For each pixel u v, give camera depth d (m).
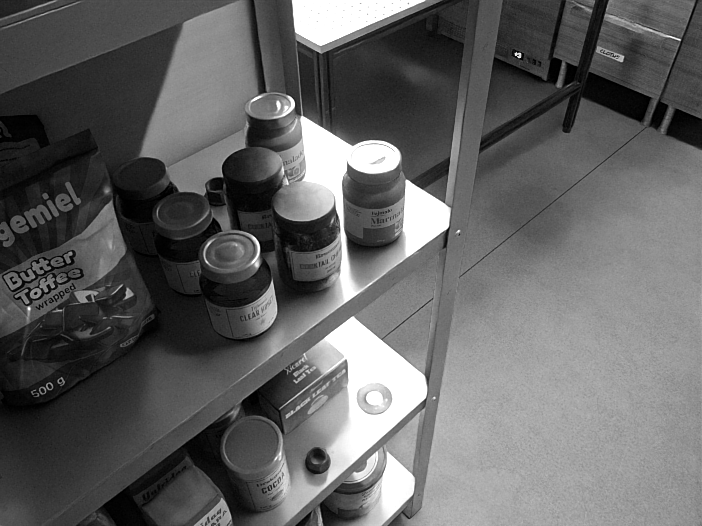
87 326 0.549
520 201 2.099
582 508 1.383
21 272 0.487
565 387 1.598
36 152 0.472
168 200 0.632
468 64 0.626
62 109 0.695
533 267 1.889
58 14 0.305
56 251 0.493
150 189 0.649
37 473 0.535
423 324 1.748
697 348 1.673
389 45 2.862
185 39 0.757
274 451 0.818
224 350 0.621
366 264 0.699
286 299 0.666
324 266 0.643
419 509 1.387
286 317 0.649
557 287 1.832
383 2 1.396
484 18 0.555
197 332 0.637
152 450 0.558
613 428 1.516
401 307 1.791
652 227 2.000
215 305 0.588
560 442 1.494
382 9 1.371
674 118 2.420
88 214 0.505
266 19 0.815
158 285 0.683
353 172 0.652
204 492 0.761
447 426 1.529
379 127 2.411
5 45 0.296
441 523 1.367
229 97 0.851
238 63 0.832
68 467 0.538
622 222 2.019
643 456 1.464
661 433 1.504
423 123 2.425
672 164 2.222
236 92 0.855
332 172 0.814
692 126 2.382
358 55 2.803
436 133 2.377
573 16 2.324
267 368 0.621
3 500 0.519
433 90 2.589
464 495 1.409
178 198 0.634
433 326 0.942
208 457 0.928
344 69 2.720
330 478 0.923
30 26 0.299
